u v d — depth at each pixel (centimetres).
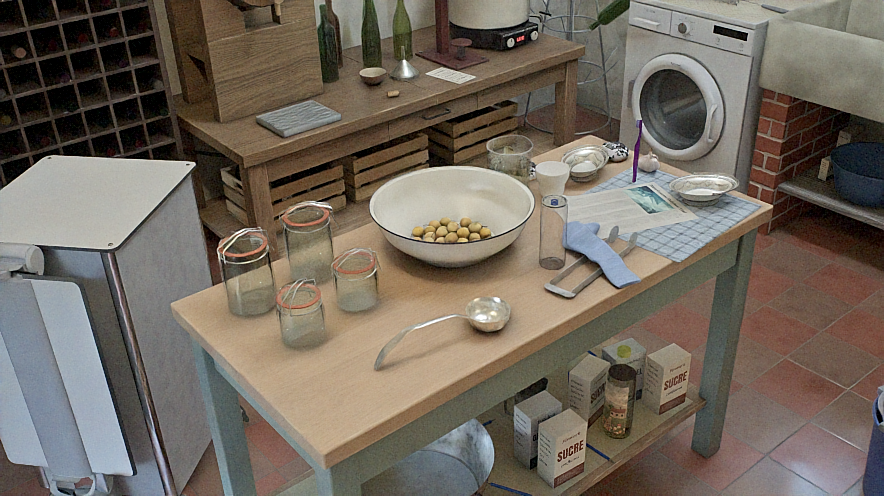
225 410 198.1
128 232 199.0
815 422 264.5
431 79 351.9
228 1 306.1
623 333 306.1
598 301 182.2
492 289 187.4
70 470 217.5
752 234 217.7
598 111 477.8
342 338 174.2
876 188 323.7
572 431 212.7
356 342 172.9
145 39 312.9
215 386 193.6
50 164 232.5
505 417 241.6
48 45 280.0
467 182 213.7
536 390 240.2
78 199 214.2
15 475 257.4
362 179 358.6
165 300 221.4
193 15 324.7
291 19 321.5
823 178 350.4
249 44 314.7
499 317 177.3
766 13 334.0
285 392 160.6
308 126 310.8
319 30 378.5
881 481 228.0
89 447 214.3
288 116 317.7
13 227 203.0
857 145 348.2
